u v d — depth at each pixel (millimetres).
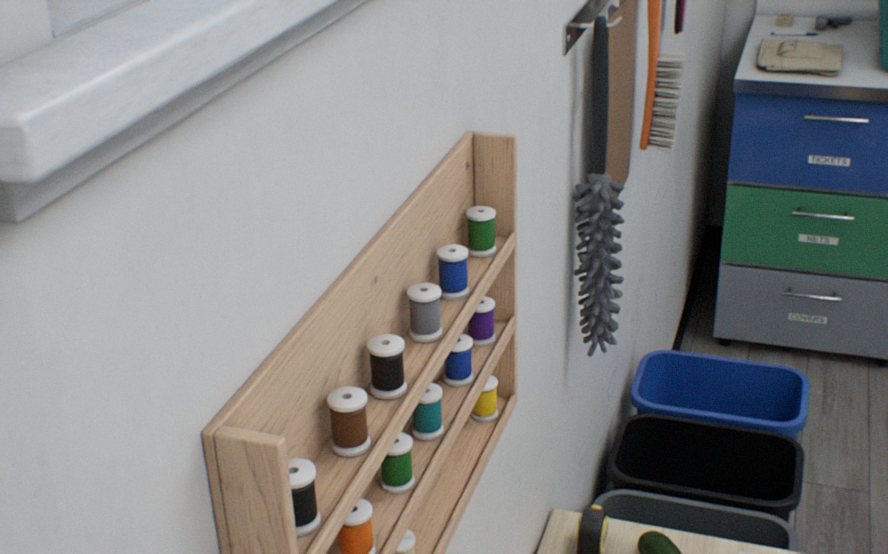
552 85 1407
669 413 2305
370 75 825
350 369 835
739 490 2286
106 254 534
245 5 532
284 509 648
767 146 3222
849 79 3104
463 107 1056
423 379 870
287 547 661
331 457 790
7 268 467
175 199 587
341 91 777
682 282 3476
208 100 584
